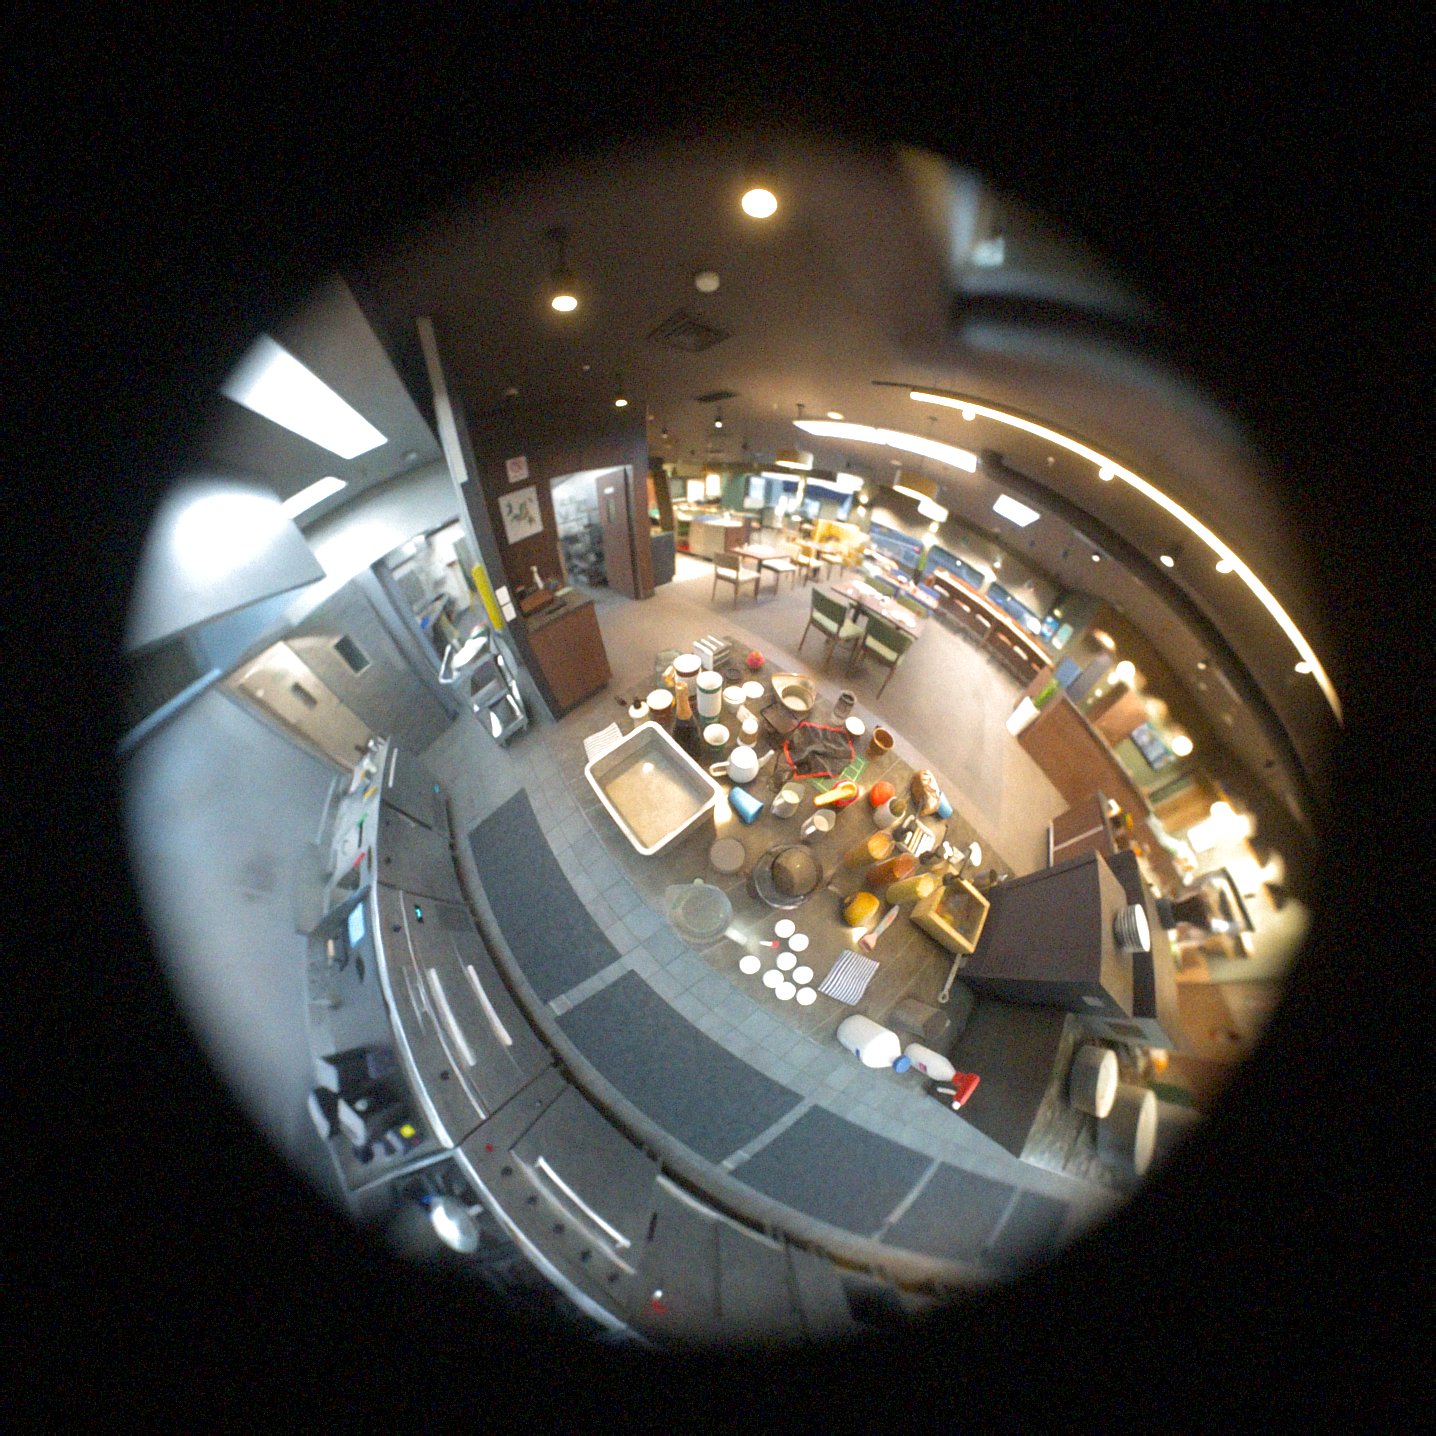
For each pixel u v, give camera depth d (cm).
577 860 144.8
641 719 86.8
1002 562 333.8
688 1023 87.3
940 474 171.6
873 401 75.1
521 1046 41.1
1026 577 294.9
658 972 108.0
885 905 61.3
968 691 286.9
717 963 52.7
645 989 99.0
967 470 112.8
